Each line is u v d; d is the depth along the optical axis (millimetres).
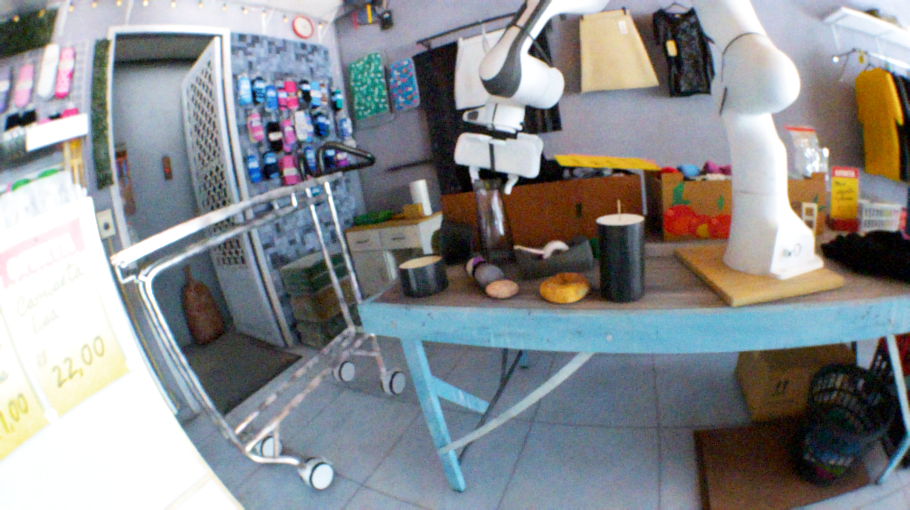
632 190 770
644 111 1730
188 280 2111
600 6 482
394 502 842
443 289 695
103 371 309
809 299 355
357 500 851
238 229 809
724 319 402
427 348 1766
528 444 1018
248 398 1434
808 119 1265
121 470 285
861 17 601
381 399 1377
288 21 1803
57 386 211
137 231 1779
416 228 2186
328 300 1877
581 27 1601
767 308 374
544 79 566
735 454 702
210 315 2201
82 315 285
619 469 828
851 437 358
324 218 2295
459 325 595
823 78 1101
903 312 229
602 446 935
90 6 480
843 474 404
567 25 1704
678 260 627
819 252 488
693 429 878
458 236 843
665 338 450
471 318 579
